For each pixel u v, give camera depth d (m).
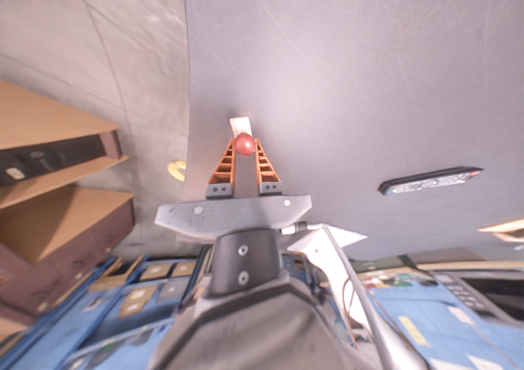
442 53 0.202
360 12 0.164
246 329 0.057
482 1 0.182
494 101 0.258
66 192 1.192
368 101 0.222
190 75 0.177
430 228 0.627
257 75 0.181
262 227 0.090
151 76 0.772
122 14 0.665
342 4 0.158
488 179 0.402
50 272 1.043
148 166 1.147
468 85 0.234
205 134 0.229
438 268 1.449
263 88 0.191
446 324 1.662
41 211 1.086
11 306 0.991
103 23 0.682
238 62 0.172
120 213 1.274
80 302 2.090
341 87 0.203
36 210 1.083
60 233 1.039
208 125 0.219
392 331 0.455
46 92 0.832
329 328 0.062
